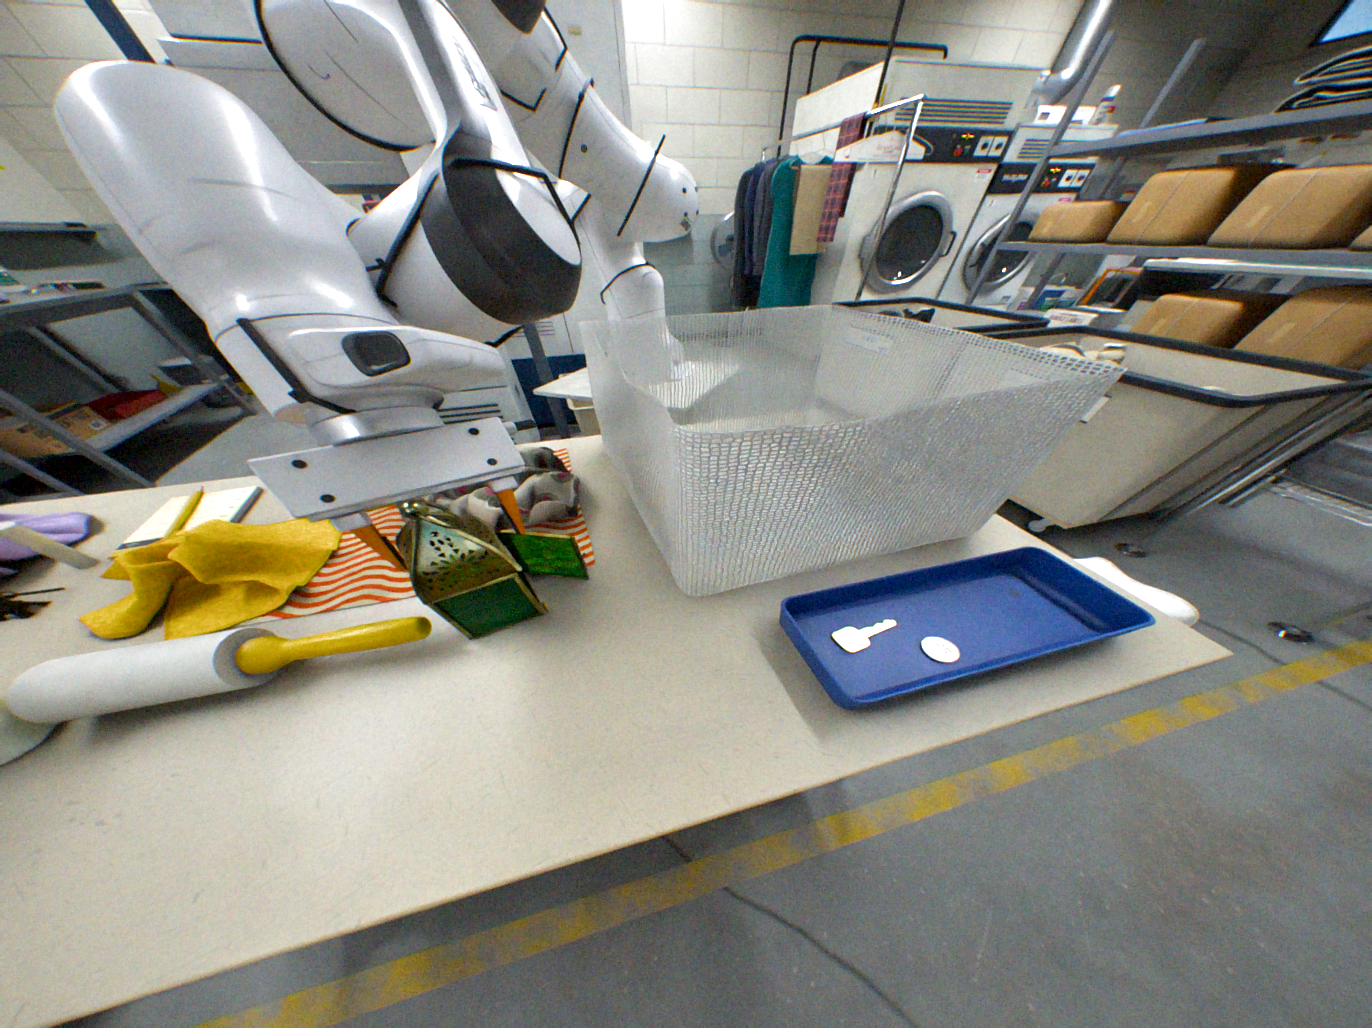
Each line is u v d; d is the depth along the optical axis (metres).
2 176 2.233
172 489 0.488
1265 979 0.651
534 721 0.251
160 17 1.114
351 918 0.181
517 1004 0.643
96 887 0.191
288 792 0.222
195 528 0.356
